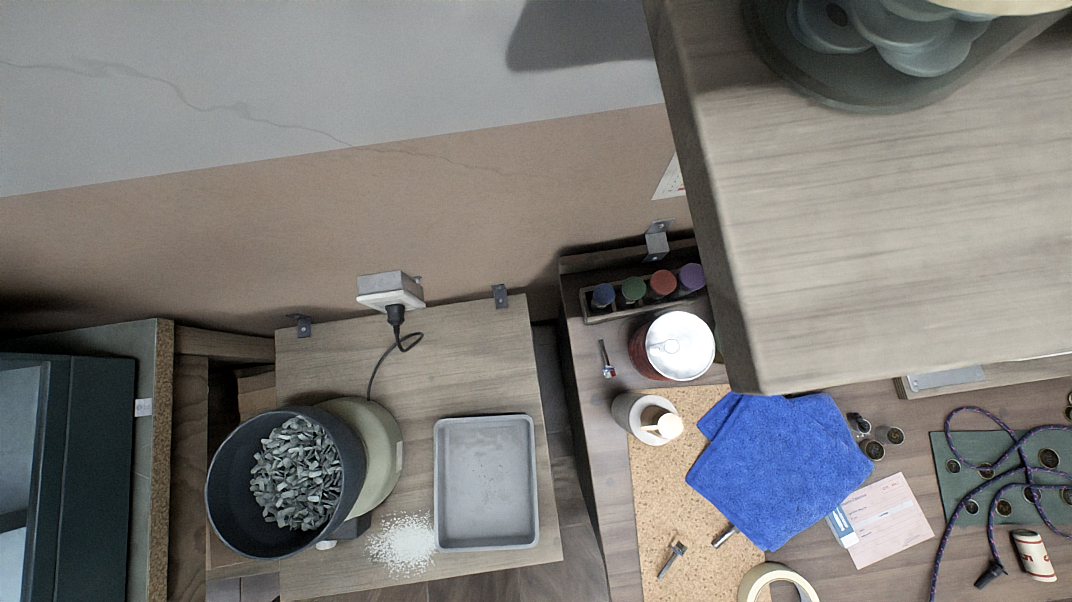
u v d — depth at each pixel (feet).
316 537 1.744
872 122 0.378
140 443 1.901
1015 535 1.834
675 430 1.327
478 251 1.897
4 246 1.232
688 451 1.957
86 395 1.702
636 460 1.954
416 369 2.591
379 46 0.732
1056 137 0.371
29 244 1.241
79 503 1.623
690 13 0.405
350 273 1.943
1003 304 0.344
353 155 1.038
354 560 2.388
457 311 2.656
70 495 1.597
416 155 1.077
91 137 0.848
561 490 4.337
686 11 0.405
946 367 0.337
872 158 0.371
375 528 2.419
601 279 2.138
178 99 0.784
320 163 1.051
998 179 0.365
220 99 0.799
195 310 2.173
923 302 0.346
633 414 1.535
